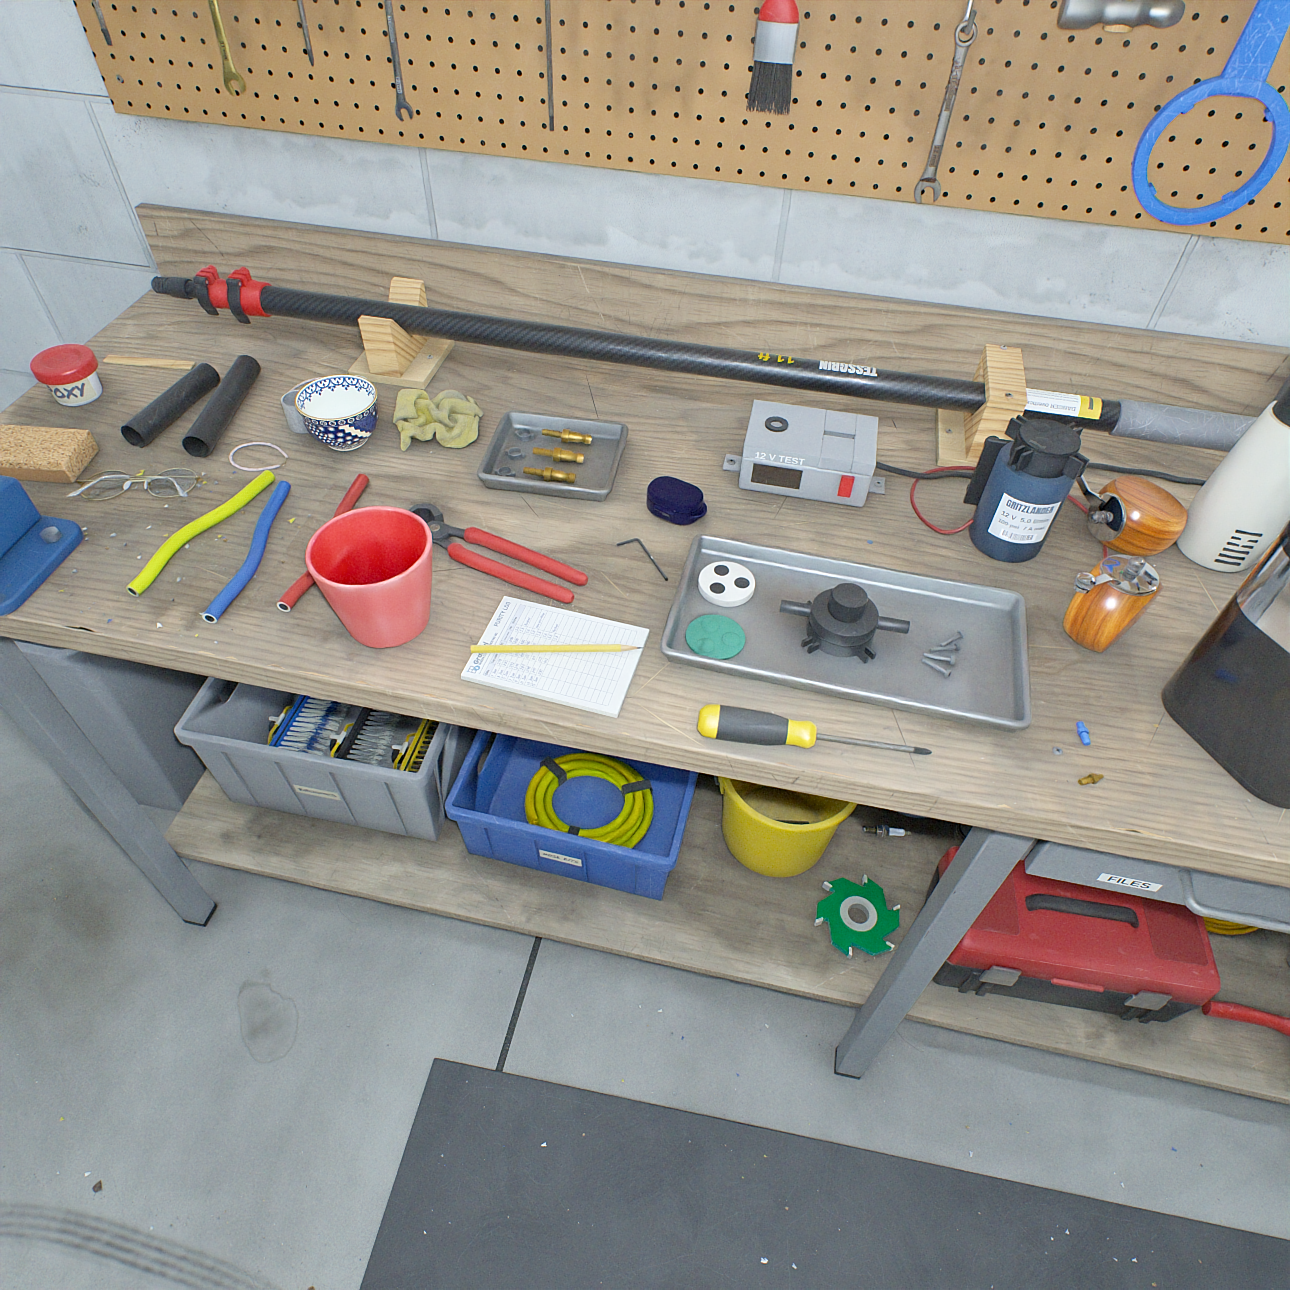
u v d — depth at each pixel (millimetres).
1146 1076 1440
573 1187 1312
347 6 963
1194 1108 1410
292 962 1528
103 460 998
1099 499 930
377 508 810
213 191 1182
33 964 1514
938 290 1075
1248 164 894
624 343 1050
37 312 1398
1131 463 1043
